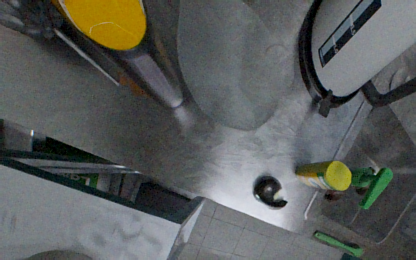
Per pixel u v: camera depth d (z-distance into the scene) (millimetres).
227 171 323
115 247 376
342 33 216
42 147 414
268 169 352
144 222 378
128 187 954
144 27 135
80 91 216
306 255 1749
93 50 207
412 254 784
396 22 178
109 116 235
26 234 312
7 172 273
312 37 260
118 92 229
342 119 370
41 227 316
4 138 372
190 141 282
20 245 315
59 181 309
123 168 649
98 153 246
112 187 825
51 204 308
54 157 396
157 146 268
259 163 340
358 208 769
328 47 241
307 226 459
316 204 437
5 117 203
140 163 269
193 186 311
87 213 333
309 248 1723
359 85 286
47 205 307
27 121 210
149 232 390
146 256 409
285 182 380
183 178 300
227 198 344
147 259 413
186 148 284
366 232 701
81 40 201
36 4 156
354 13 194
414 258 810
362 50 217
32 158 335
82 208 327
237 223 1302
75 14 121
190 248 1240
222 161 313
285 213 414
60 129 223
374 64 232
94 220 342
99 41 129
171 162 284
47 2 161
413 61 378
